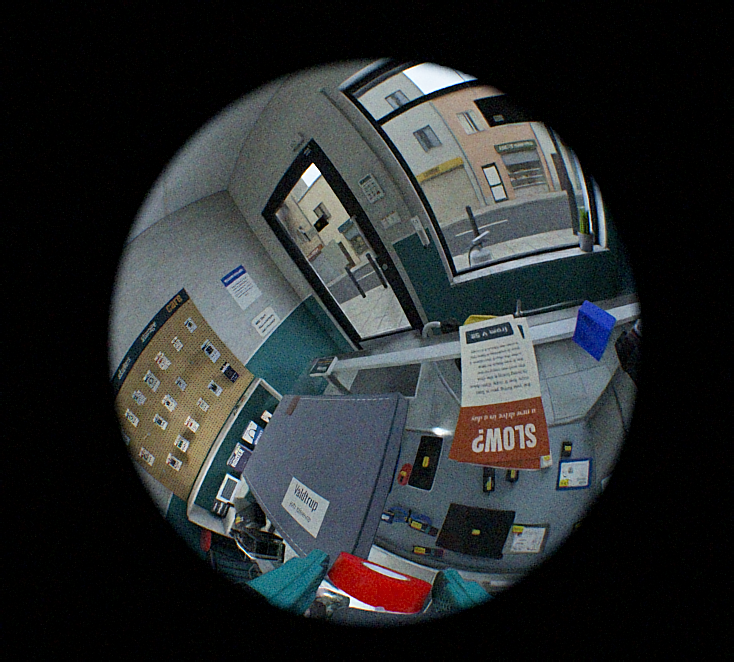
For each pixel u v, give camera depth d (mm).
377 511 126
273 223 1318
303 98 352
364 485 140
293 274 1711
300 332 1894
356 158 751
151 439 362
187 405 760
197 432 775
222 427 997
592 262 437
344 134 619
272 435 295
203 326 985
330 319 2015
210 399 956
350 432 205
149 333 510
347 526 109
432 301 1369
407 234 1063
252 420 1258
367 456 166
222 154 529
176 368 729
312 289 1774
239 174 890
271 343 1577
